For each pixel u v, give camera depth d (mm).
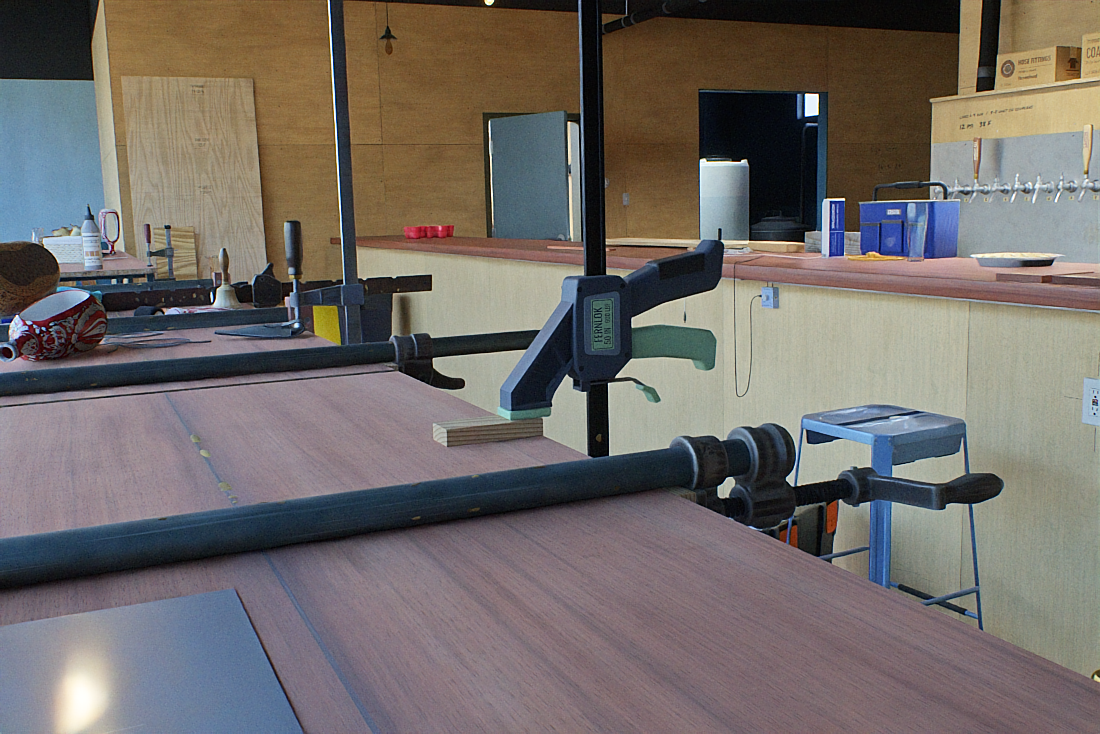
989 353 2907
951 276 2933
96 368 1542
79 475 1027
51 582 726
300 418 1282
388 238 8527
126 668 580
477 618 642
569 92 10144
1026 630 2872
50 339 1841
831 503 3242
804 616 631
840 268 3390
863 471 1012
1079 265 3232
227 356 1619
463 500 833
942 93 12037
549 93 10061
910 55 11780
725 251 4741
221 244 8896
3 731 512
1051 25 5296
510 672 566
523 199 9644
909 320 3173
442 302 7089
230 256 8932
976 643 585
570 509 867
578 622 632
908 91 11831
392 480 976
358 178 9412
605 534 799
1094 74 4804
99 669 580
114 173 9038
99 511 899
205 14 8719
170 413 1338
